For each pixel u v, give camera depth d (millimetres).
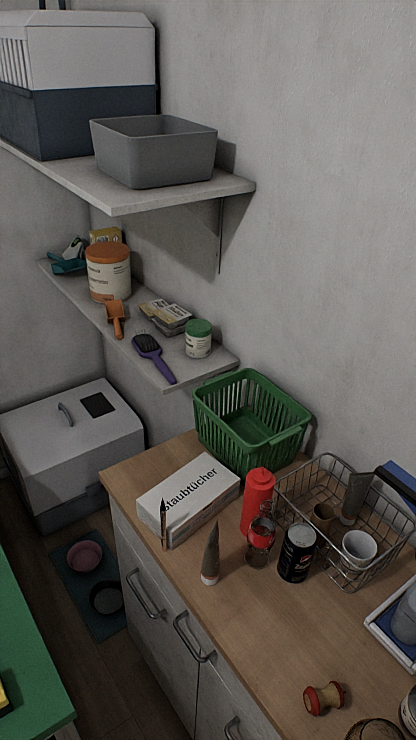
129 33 1065
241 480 1086
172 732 1425
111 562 1881
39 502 1842
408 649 798
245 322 1218
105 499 2067
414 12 642
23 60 1003
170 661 1240
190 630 989
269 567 937
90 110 1105
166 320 1335
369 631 836
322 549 973
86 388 2115
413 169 725
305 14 783
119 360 2055
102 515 2061
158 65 1162
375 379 927
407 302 813
